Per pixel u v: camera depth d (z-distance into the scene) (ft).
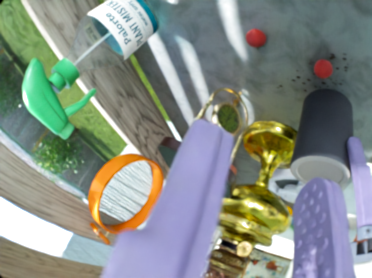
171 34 0.903
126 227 1.300
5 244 0.656
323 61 0.574
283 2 0.532
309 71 0.711
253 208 0.831
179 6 0.742
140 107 1.396
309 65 0.689
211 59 0.934
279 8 0.560
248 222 0.856
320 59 0.598
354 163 0.493
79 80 0.948
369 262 0.307
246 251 0.777
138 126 1.424
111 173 1.045
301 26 0.573
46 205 0.887
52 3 0.643
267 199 0.848
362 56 0.504
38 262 0.791
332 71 0.599
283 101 0.927
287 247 4.326
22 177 0.747
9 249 0.651
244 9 0.634
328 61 0.585
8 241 0.711
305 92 0.809
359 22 0.414
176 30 0.869
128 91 1.266
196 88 1.172
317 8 0.478
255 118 1.140
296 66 0.729
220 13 0.696
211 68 0.985
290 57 0.711
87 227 1.169
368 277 0.280
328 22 0.495
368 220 0.364
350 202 4.286
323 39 0.561
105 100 1.129
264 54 0.767
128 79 1.239
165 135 1.719
